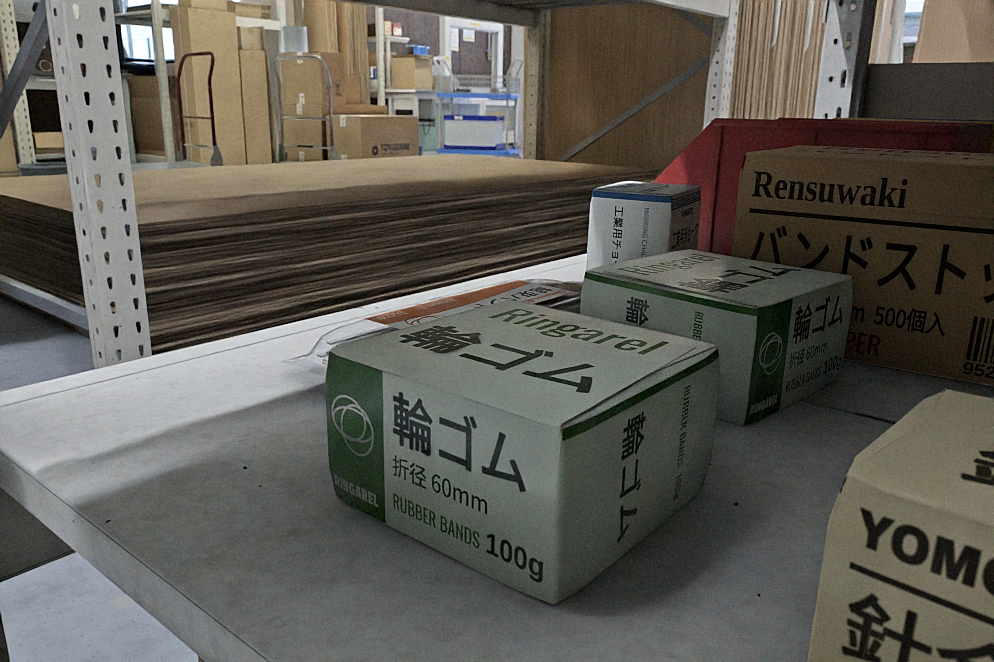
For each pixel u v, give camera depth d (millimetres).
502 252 2918
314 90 5291
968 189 378
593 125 4058
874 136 584
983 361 391
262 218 2049
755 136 642
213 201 2198
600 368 241
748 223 440
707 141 669
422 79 8032
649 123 3850
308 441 314
